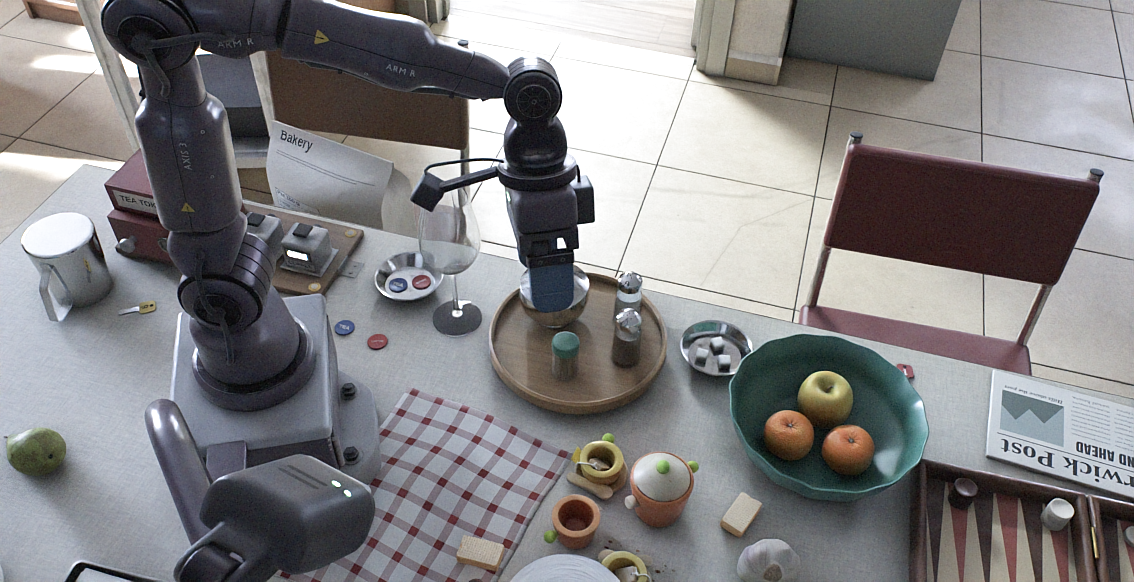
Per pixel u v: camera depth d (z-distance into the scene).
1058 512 1.116
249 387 1.017
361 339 1.332
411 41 0.753
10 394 1.256
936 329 1.712
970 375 1.305
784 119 2.952
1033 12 3.428
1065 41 3.296
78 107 2.933
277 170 1.674
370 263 1.436
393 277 1.411
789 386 1.269
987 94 3.064
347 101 1.800
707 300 2.411
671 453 1.127
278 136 1.671
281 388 1.019
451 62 0.772
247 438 1.002
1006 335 2.346
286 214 1.492
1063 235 1.534
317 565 0.492
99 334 1.330
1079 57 3.226
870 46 3.087
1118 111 3.012
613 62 3.157
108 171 1.576
